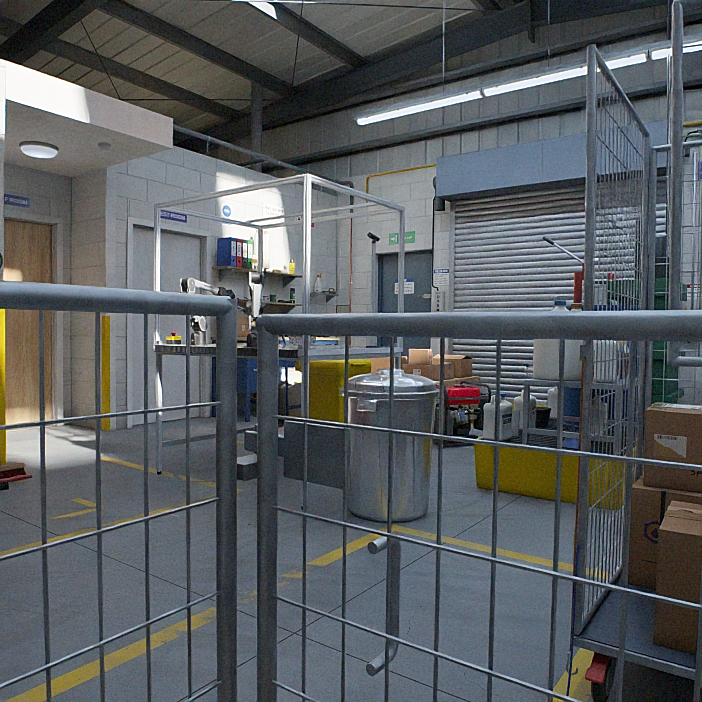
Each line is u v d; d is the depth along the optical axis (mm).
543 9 6589
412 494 3033
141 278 6008
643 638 1505
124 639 1827
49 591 2152
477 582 2300
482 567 2451
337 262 8490
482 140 7342
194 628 1908
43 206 5703
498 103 7199
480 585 2272
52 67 7745
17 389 5633
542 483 3484
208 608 2052
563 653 1777
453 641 1850
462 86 7480
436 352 7600
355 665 1708
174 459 4452
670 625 1451
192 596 2144
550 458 3443
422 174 7661
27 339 5697
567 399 4319
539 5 6614
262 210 7267
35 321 5755
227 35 7316
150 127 4793
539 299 6753
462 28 7161
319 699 1543
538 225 6738
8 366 5559
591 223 1484
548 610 2063
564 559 2541
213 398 6665
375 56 8068
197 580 2285
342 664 571
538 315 445
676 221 1233
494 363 7086
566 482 3400
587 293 1492
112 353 5684
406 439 2988
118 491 3535
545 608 2078
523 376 6879
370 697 1554
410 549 2653
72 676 1617
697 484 1762
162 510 3175
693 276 5835
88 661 1696
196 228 6458
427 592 2207
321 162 8812
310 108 8572
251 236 7131
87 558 2480
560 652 1783
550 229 6660
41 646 1769
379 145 8181
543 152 6325
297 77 8529
